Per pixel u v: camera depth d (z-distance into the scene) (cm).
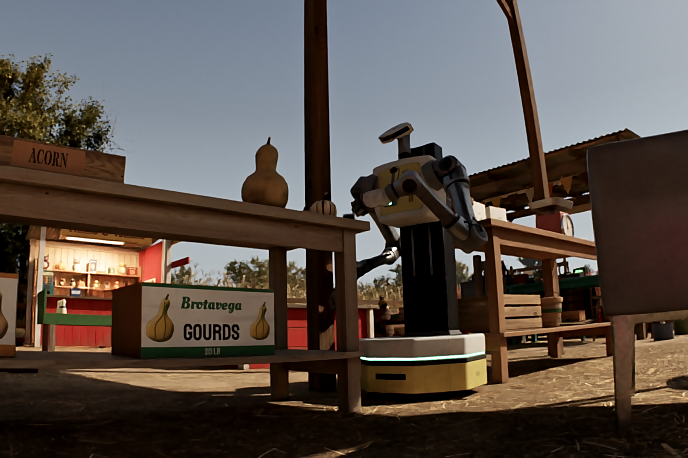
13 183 114.3
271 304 165.6
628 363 105.4
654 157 107.1
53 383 244.7
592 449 97.0
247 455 110.3
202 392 232.3
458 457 102.7
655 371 215.9
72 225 163.8
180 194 141.1
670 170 104.5
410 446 116.1
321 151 258.5
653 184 106.4
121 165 136.6
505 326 240.2
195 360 135.2
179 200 140.6
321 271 245.0
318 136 258.9
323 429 141.6
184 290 145.7
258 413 171.8
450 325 220.4
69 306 799.5
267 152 170.7
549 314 295.5
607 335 334.2
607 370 244.4
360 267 232.3
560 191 795.8
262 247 217.7
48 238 938.8
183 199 141.5
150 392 226.9
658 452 86.9
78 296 803.1
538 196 417.6
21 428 124.8
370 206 176.5
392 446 117.0
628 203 109.1
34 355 127.1
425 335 223.7
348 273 180.6
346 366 173.3
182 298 144.8
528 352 458.0
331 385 236.7
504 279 678.6
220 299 153.2
